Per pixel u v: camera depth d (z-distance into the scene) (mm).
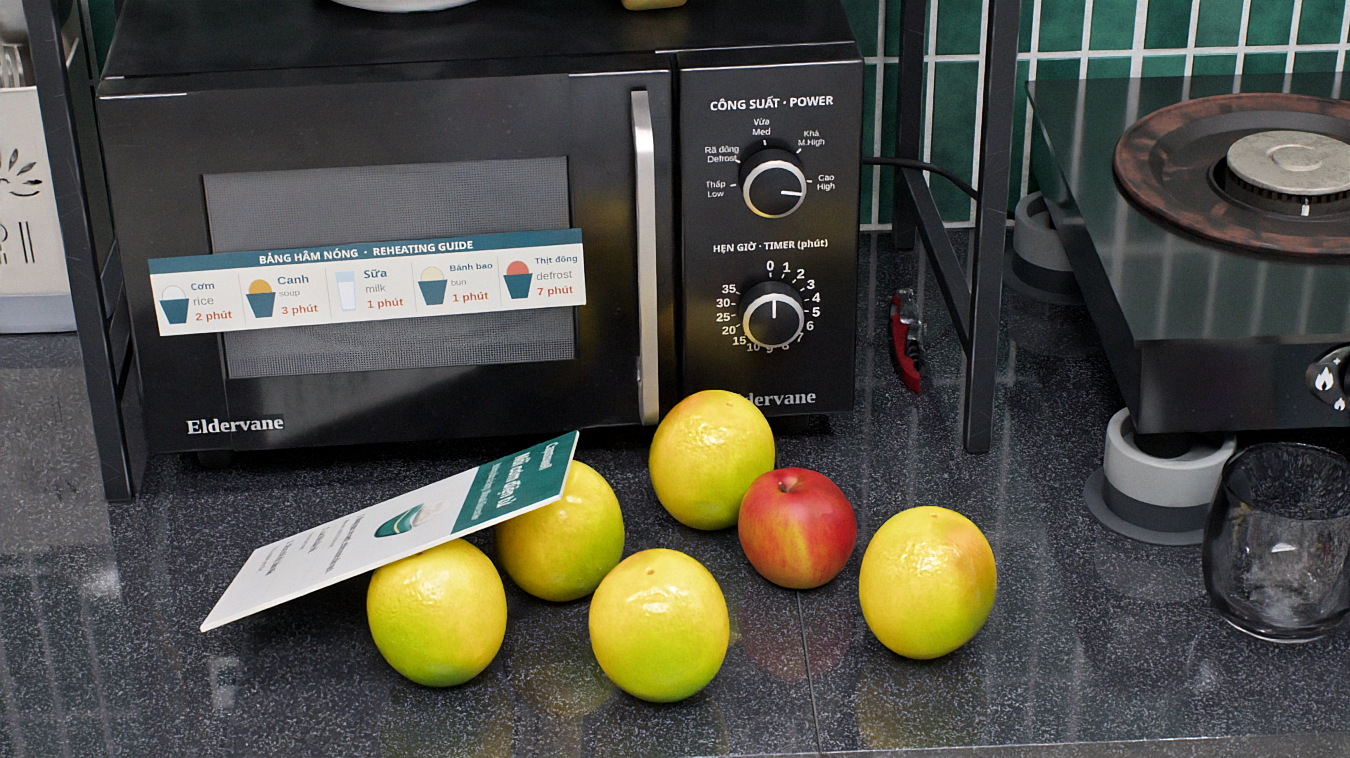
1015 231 1668
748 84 1334
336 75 1322
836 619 1334
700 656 1230
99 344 1386
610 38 1363
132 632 1332
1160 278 1405
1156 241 1447
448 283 1382
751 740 1242
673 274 1394
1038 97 1636
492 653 1268
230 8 1411
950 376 1565
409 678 1268
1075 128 1591
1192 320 1361
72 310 1625
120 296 1521
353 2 1392
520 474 1315
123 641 1324
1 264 1607
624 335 1411
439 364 1414
